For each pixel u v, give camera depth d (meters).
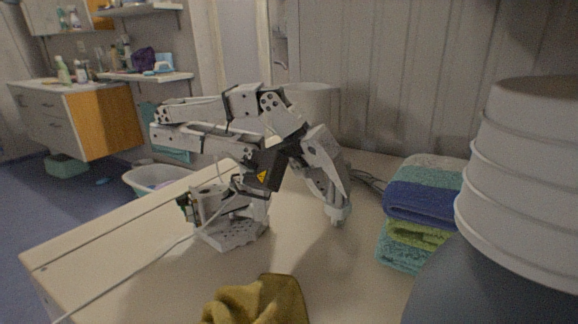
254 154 0.338
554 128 0.065
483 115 0.086
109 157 3.149
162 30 1.932
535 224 0.072
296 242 0.402
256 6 1.627
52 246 0.414
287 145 0.337
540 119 0.067
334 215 0.412
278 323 0.270
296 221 0.447
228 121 0.343
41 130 2.575
